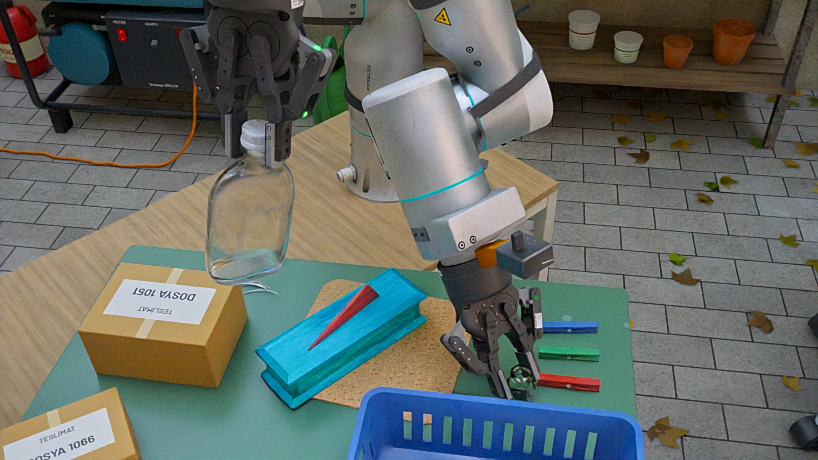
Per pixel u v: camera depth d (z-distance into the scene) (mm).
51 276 1235
